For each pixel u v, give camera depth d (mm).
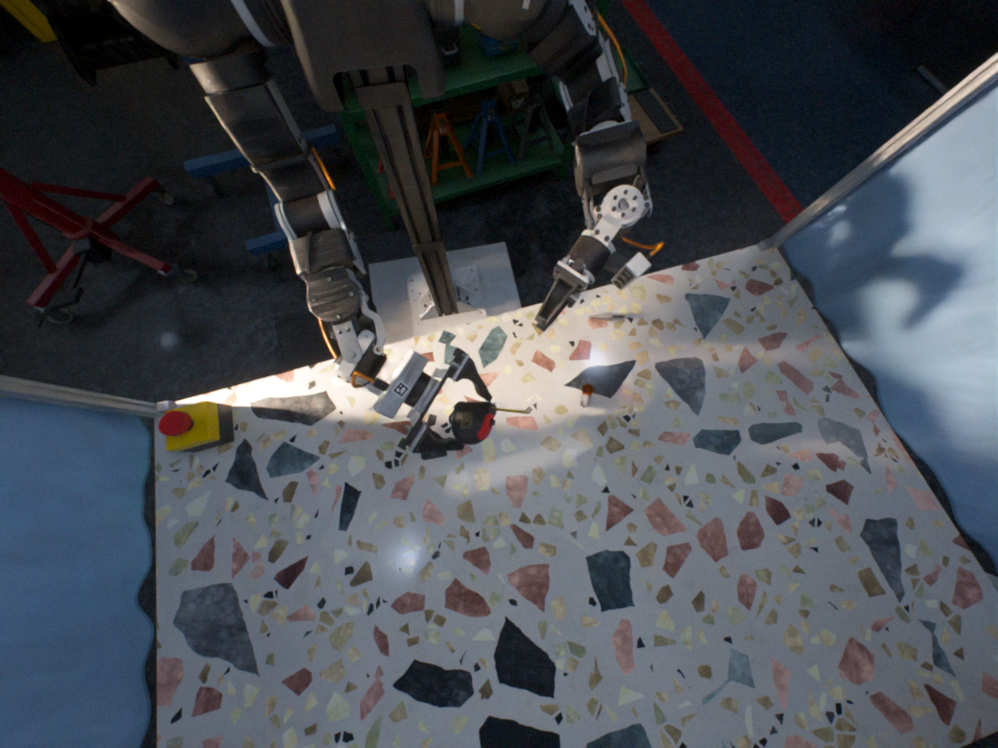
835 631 511
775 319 660
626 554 536
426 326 952
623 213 434
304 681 482
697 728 475
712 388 617
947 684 496
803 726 478
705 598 520
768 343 645
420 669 488
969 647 509
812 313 665
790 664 498
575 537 541
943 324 508
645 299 667
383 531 539
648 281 679
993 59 392
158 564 521
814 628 512
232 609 506
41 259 1302
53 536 427
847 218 583
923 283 519
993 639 513
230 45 314
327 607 508
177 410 535
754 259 698
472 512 549
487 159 1595
